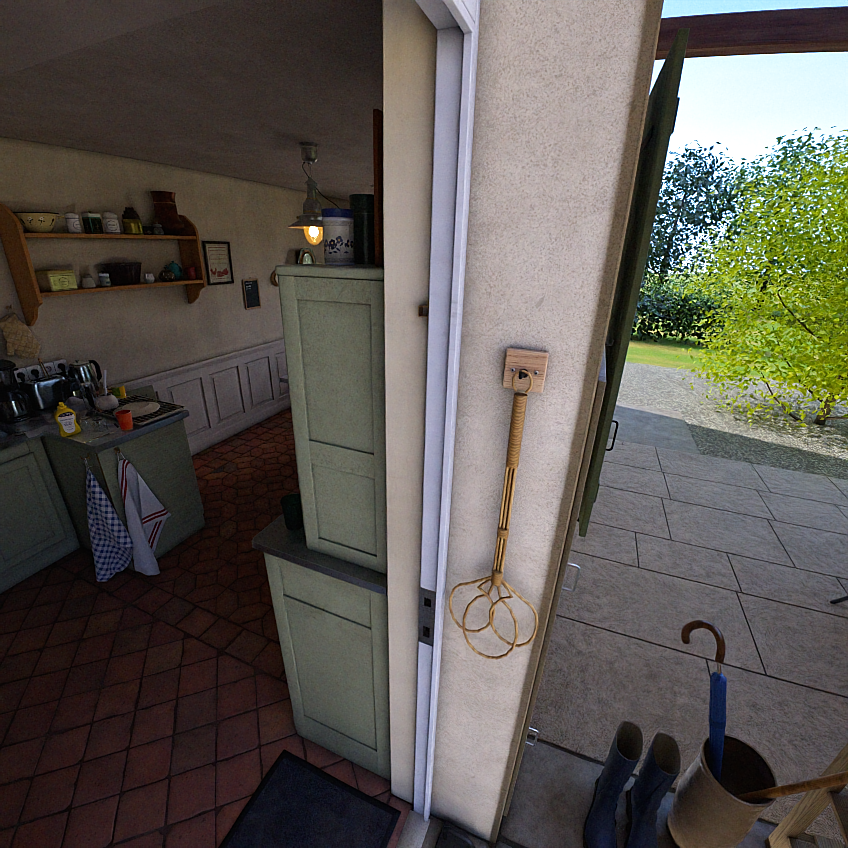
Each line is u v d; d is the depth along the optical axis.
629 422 4.941
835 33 1.749
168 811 1.368
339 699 1.421
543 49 0.541
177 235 3.149
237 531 2.839
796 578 2.513
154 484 2.452
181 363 3.587
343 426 1.006
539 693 1.828
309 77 1.499
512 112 0.583
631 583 2.472
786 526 3.027
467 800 1.285
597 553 2.724
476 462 0.818
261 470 3.624
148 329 3.250
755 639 2.095
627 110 0.532
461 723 1.143
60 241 2.571
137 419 2.392
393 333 0.785
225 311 3.932
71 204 2.586
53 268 2.564
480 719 1.105
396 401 0.837
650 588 2.435
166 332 3.401
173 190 3.220
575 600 2.343
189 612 2.186
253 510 3.074
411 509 0.925
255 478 3.495
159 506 2.435
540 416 0.734
